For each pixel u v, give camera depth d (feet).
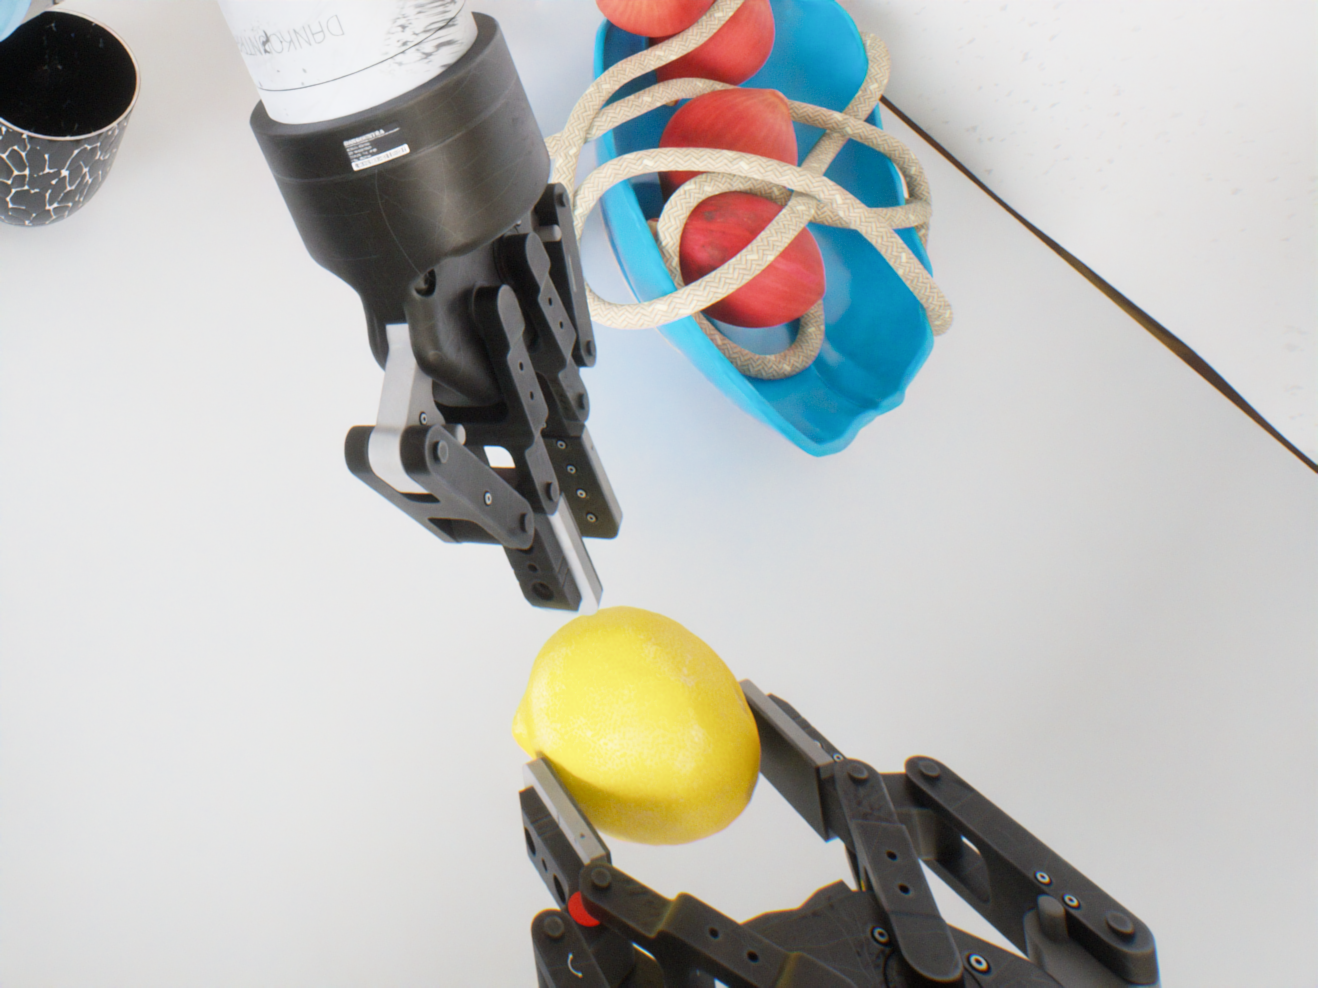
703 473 1.927
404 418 0.934
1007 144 2.585
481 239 0.944
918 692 1.820
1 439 1.591
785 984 0.928
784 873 1.598
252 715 1.489
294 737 1.490
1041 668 1.919
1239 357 2.457
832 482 2.003
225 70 2.131
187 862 1.382
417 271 0.947
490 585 1.689
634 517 1.834
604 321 1.865
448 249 0.939
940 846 1.112
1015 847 1.048
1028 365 2.332
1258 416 2.877
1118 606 2.044
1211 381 2.915
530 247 1.077
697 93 2.195
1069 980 0.969
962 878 1.097
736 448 1.980
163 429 1.669
